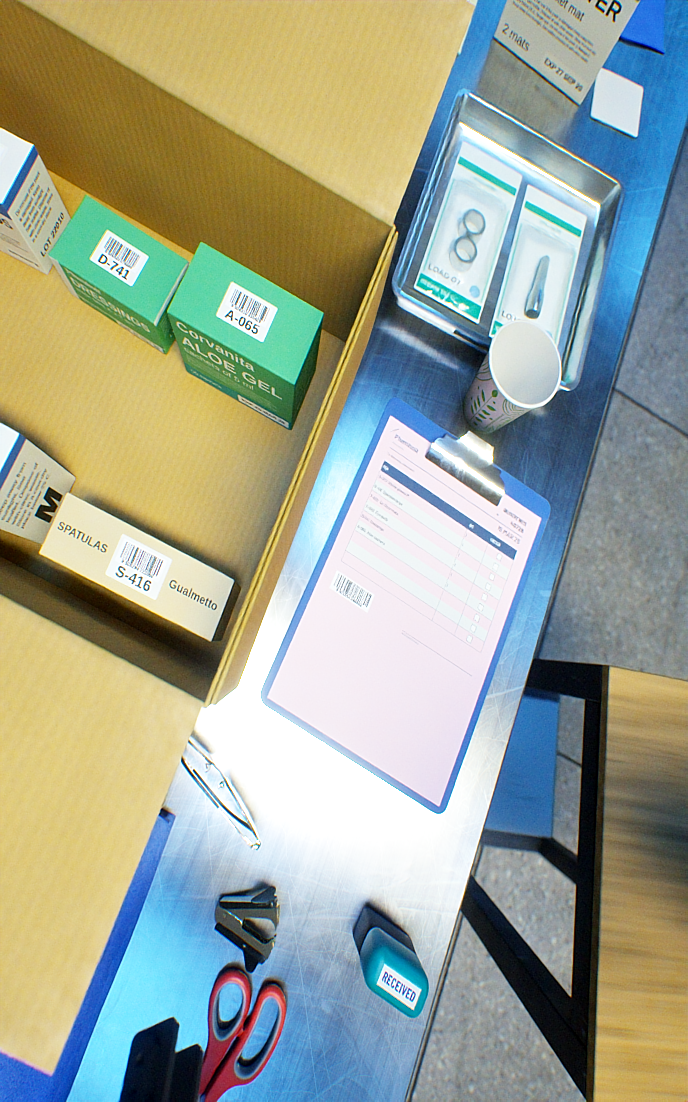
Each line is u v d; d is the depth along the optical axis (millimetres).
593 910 576
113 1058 464
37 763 309
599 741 608
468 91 644
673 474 1697
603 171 659
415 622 564
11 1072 448
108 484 533
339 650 547
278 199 451
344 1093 489
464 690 562
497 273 650
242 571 542
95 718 323
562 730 1507
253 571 544
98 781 313
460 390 619
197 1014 480
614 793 587
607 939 561
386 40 416
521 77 705
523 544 598
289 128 411
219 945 491
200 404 562
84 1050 460
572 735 1509
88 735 319
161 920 486
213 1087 464
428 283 628
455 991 1355
